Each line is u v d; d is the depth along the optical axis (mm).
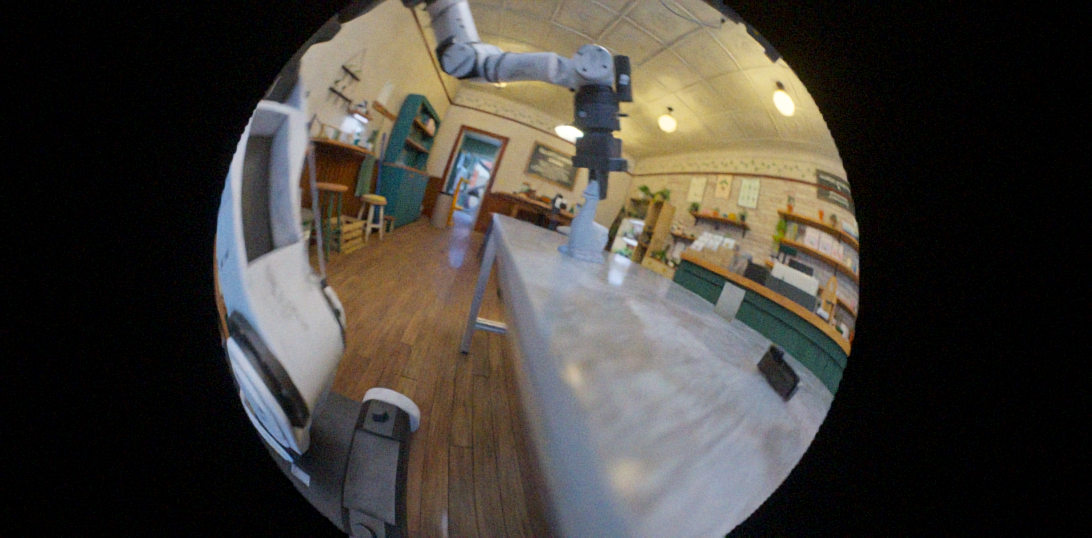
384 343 860
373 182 2152
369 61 901
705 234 1182
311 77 412
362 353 726
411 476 371
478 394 841
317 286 160
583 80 270
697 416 66
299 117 90
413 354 896
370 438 313
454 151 4020
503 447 620
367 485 193
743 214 1889
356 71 824
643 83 1944
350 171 1565
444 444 543
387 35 821
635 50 1398
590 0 853
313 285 148
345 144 1055
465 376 916
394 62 1245
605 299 206
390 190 2307
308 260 1053
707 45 760
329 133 999
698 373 107
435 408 676
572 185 4780
